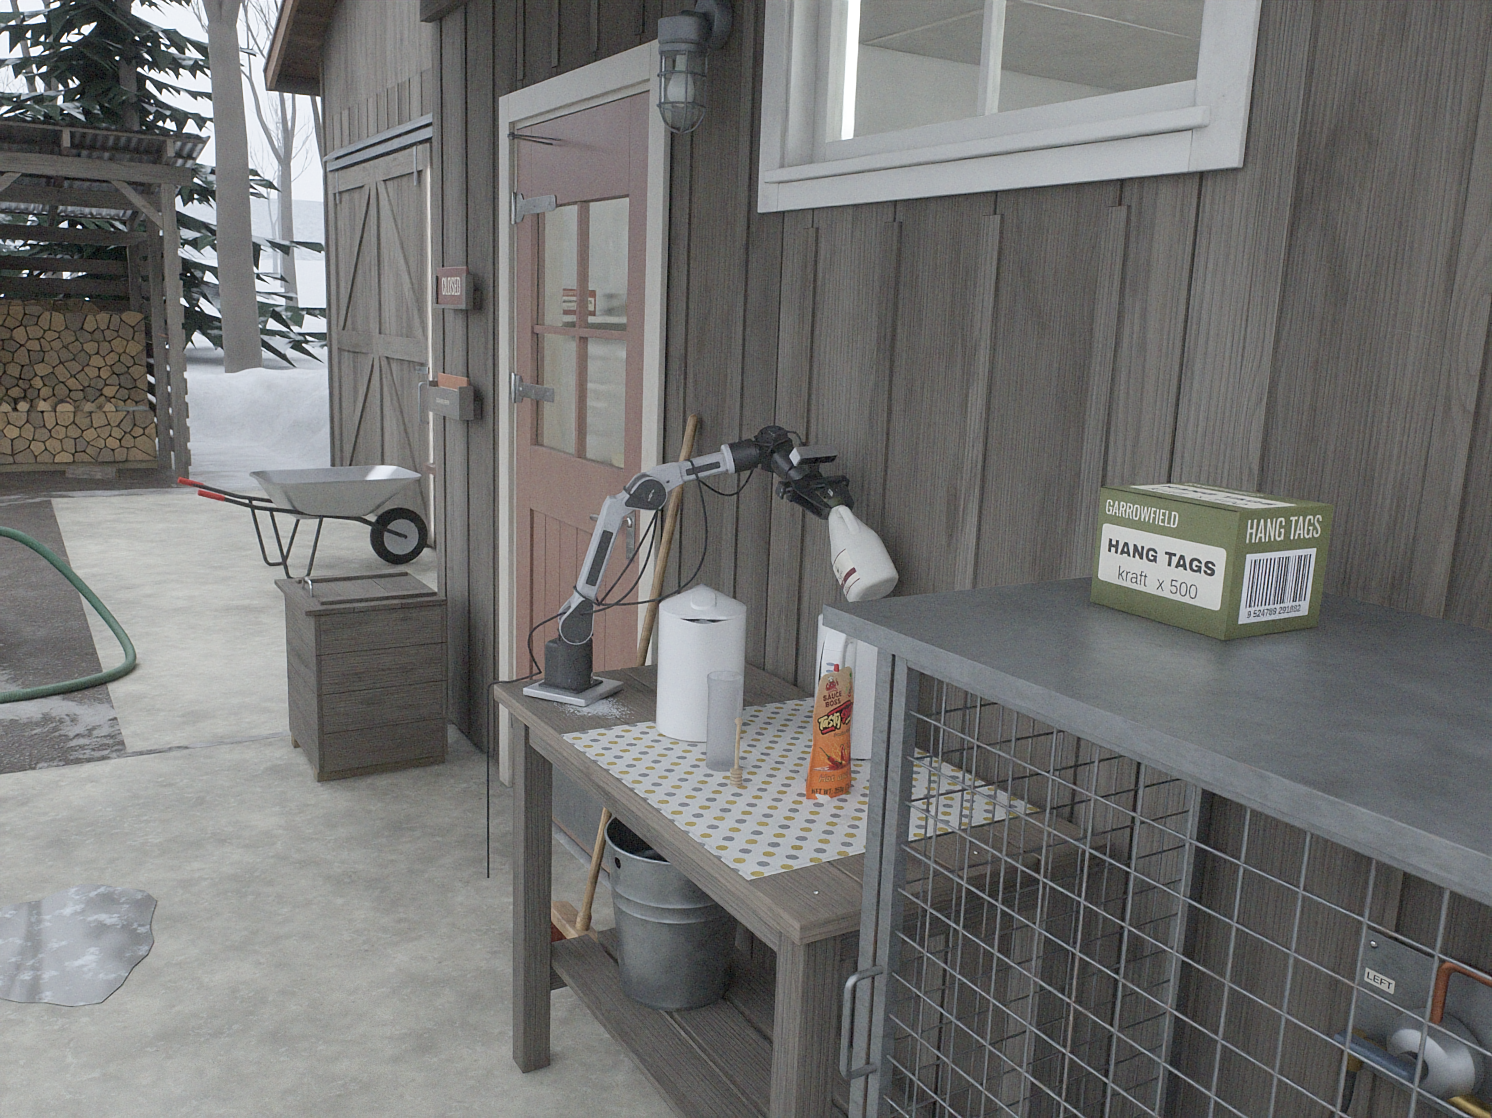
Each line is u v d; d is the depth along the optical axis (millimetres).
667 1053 2176
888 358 2170
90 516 8468
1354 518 1449
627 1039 2213
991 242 1928
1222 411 1594
